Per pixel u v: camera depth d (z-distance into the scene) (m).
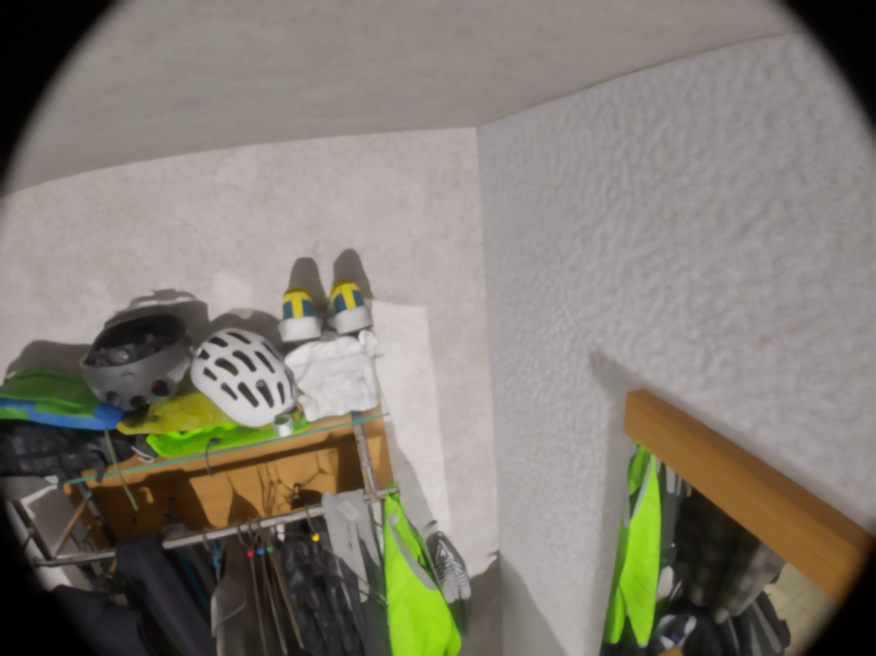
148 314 0.916
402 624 1.030
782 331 0.397
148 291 0.935
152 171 0.859
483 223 1.125
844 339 0.335
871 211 0.288
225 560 1.003
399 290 1.126
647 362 0.611
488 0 0.277
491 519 1.508
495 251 1.085
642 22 0.330
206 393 0.833
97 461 0.732
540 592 1.223
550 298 0.856
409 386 1.229
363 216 1.036
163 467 1.055
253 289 1.011
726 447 0.471
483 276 1.188
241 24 0.265
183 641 0.922
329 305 0.975
